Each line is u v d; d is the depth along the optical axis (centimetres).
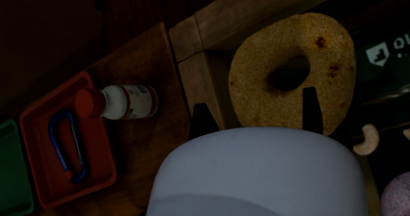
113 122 55.7
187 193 14.0
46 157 65.7
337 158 13.7
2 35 159.3
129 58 52.7
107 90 46.0
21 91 167.1
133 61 52.4
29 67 168.5
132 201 54.9
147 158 52.5
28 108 64.0
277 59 37.3
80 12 183.2
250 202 12.8
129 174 54.8
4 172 74.2
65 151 62.4
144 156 52.8
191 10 161.1
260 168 13.4
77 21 182.5
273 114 37.0
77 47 183.8
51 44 174.6
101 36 192.5
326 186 13.0
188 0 161.5
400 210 29.5
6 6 159.3
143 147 52.7
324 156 13.6
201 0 157.8
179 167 14.9
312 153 13.6
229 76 40.2
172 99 49.0
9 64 162.4
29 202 70.0
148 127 51.8
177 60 48.3
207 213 13.1
